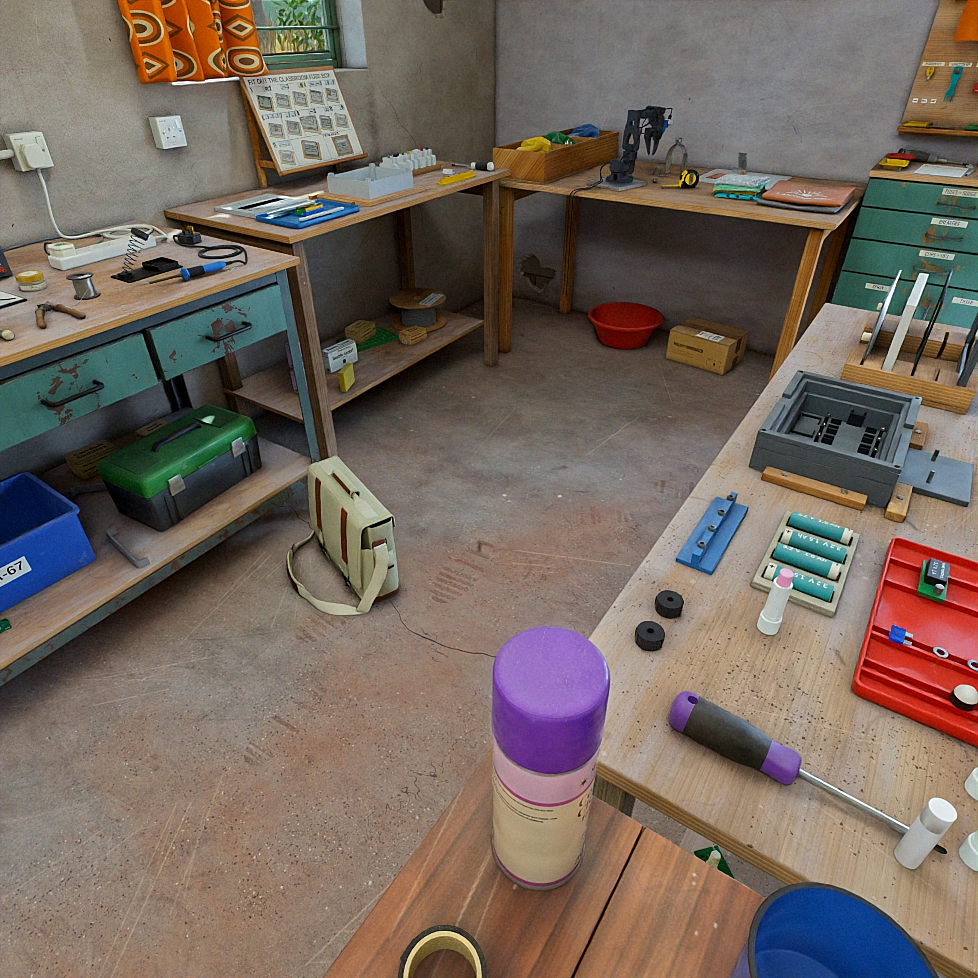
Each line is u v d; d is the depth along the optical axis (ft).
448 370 10.250
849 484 2.634
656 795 1.661
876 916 1.092
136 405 7.552
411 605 6.161
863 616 2.138
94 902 4.107
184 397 7.933
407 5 8.940
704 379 9.935
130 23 5.926
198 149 7.185
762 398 3.357
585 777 1.150
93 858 4.323
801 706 1.862
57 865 4.288
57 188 6.187
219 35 6.642
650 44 9.473
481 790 1.530
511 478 7.844
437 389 9.730
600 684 1.063
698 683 1.929
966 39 7.393
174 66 6.306
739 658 2.002
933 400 3.246
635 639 2.059
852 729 1.801
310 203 6.805
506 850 1.318
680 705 1.748
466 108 10.626
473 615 6.053
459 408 9.251
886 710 1.849
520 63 10.637
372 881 4.195
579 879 1.371
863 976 1.163
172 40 6.408
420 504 7.442
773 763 1.648
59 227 6.306
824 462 2.647
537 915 1.316
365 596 5.964
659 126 8.860
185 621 6.018
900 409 2.983
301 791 4.687
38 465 6.858
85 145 6.263
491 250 9.278
